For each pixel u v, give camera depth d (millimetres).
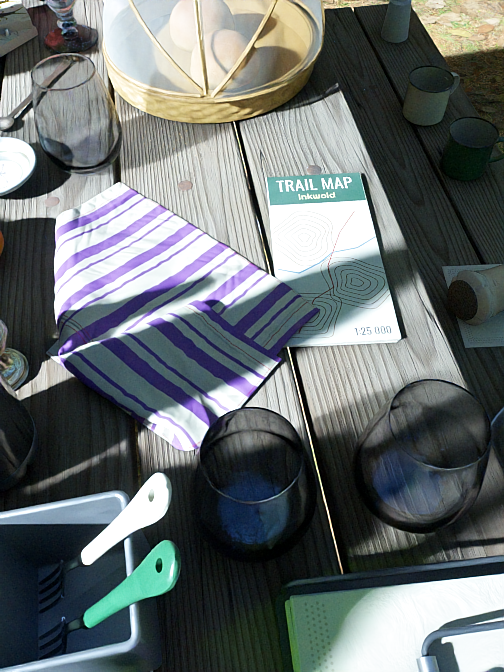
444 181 1130
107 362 515
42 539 398
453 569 436
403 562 443
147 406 502
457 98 1273
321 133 725
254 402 520
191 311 556
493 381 884
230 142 718
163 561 296
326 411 514
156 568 300
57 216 652
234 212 651
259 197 665
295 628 396
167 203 661
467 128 1127
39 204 663
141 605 356
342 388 526
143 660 364
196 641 415
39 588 433
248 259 613
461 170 1107
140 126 738
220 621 422
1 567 369
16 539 389
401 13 1347
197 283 593
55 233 625
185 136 726
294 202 651
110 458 493
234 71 677
